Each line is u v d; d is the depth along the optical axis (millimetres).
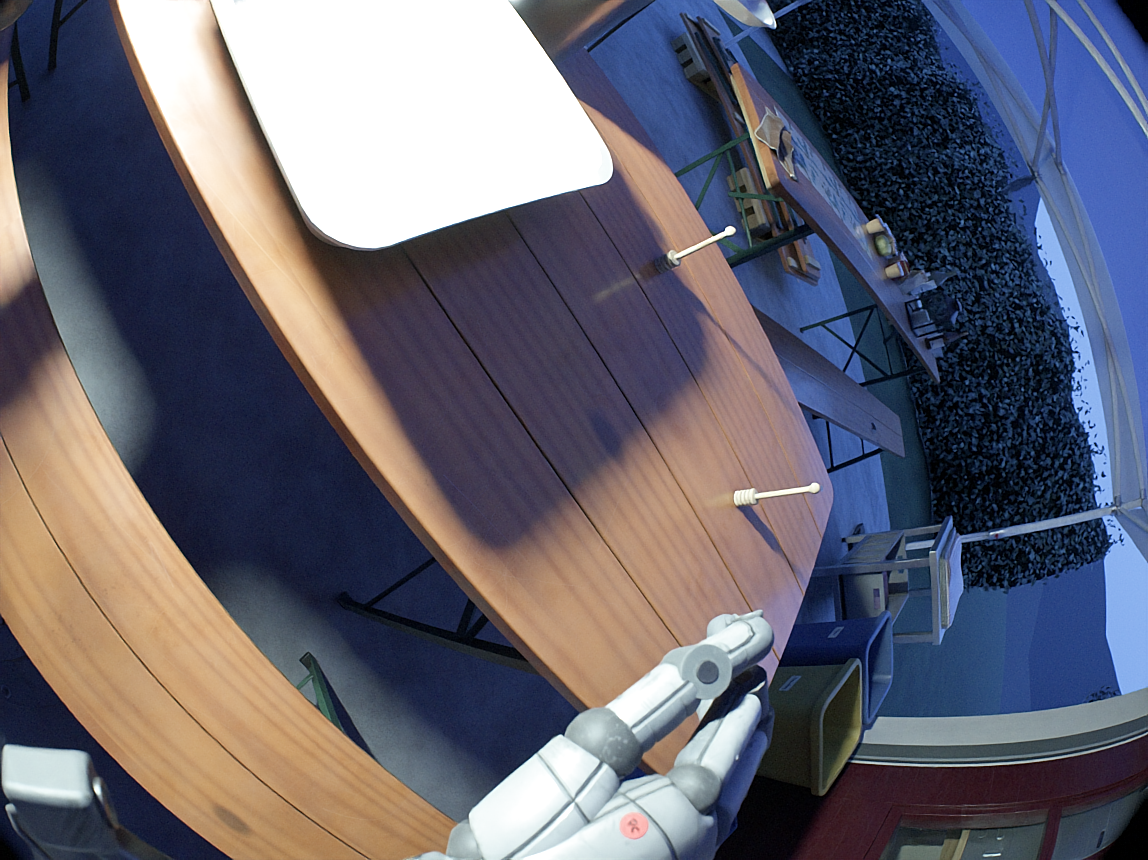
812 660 1624
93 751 528
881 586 2048
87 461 390
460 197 415
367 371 337
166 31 244
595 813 101
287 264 309
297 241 316
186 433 836
